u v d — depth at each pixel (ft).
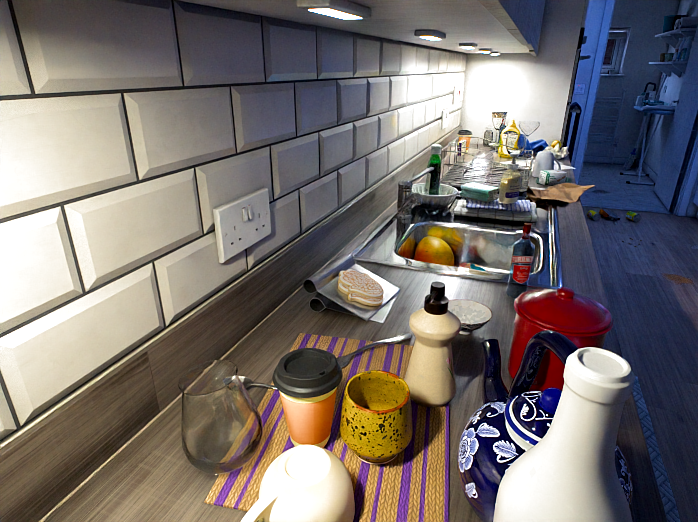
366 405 1.922
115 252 1.719
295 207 3.027
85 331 1.646
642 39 20.291
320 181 3.360
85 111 1.522
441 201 4.868
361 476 1.711
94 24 1.507
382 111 4.474
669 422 6.121
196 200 2.113
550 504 0.889
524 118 8.682
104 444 1.762
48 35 1.374
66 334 1.576
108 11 1.548
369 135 4.183
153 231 1.882
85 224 1.583
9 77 1.290
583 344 1.963
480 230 4.518
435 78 6.410
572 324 1.959
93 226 1.614
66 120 1.465
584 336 1.926
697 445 5.748
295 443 1.806
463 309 2.747
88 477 1.710
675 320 8.582
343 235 3.841
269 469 1.536
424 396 2.013
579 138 14.870
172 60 1.844
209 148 2.134
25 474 1.474
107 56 1.569
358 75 3.756
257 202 2.532
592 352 0.870
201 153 2.087
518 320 2.139
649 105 18.516
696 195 14.067
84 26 1.476
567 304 2.033
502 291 3.140
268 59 2.496
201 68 2.007
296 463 1.514
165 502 1.621
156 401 1.999
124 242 1.752
